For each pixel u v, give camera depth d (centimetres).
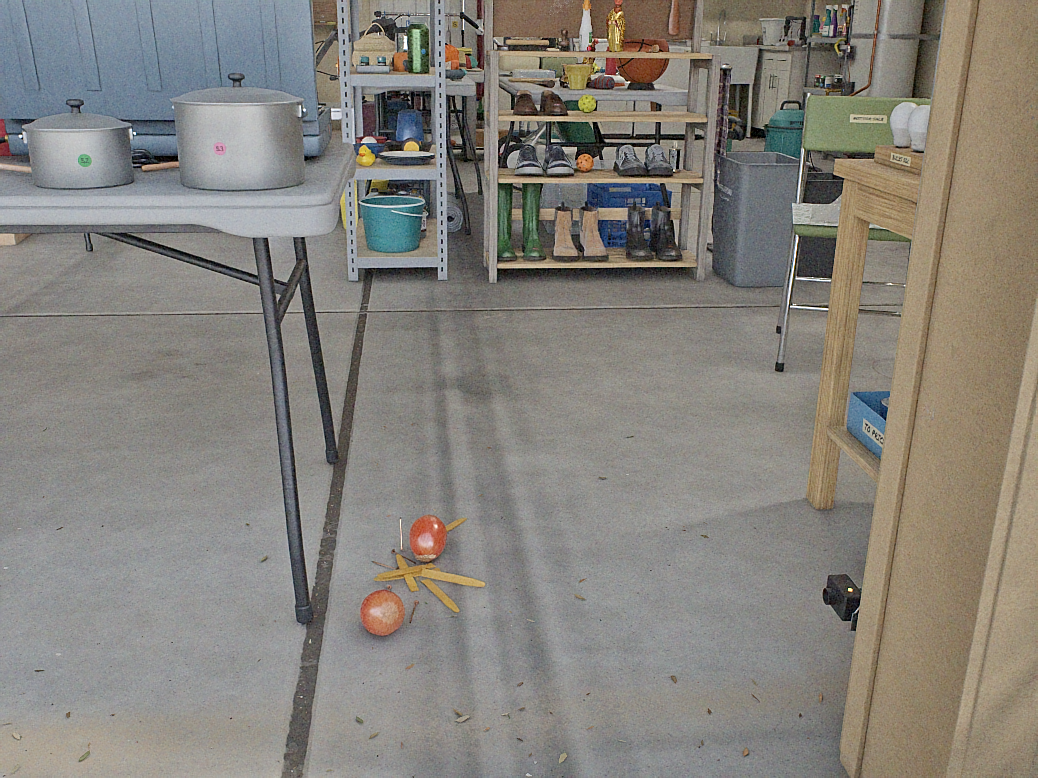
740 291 402.4
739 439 255.1
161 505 215.0
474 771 139.3
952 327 112.2
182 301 374.5
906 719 124.8
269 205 146.8
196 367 302.3
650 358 317.6
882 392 207.2
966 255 109.1
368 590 183.7
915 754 122.7
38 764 139.3
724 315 367.6
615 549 199.8
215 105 144.9
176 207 145.7
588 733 147.2
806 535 206.6
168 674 159.0
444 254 407.8
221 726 147.4
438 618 175.3
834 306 206.2
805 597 183.8
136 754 141.5
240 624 172.6
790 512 216.5
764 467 238.8
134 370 298.8
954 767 115.2
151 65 169.2
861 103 314.3
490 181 396.2
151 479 227.2
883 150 193.5
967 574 110.2
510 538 203.4
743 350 327.1
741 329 350.4
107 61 168.4
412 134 458.8
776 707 153.5
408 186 653.9
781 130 731.8
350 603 179.5
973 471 108.6
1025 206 98.4
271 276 162.8
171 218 145.7
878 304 388.1
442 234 405.0
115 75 169.6
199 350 318.2
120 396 277.7
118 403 272.6
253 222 147.1
